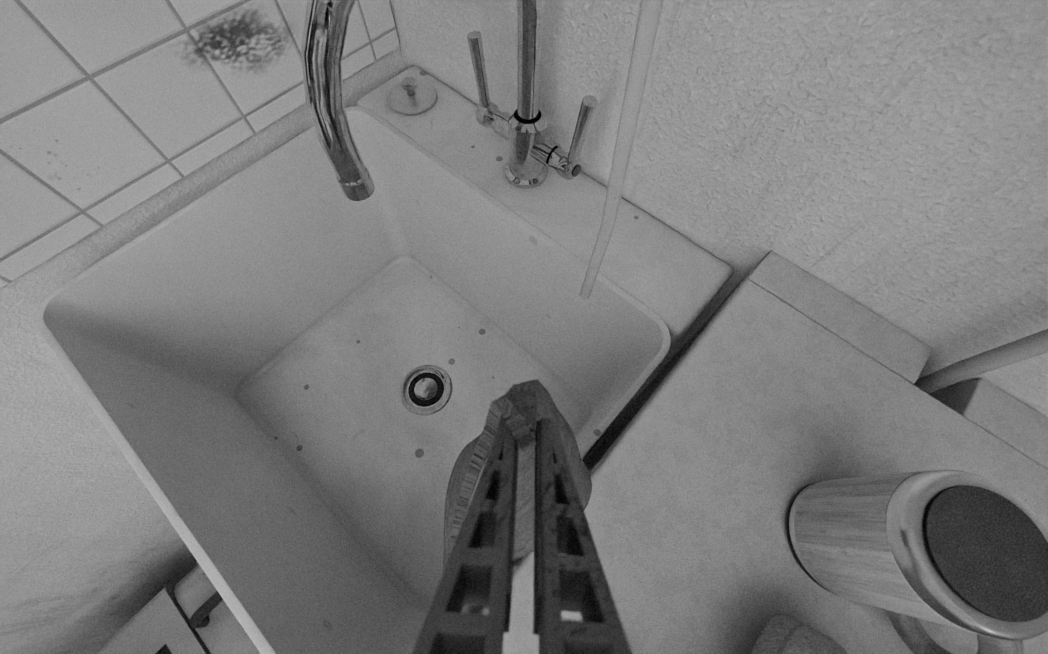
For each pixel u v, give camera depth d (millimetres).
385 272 839
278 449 684
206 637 863
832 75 300
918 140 292
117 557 859
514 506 87
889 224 340
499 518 84
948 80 262
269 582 390
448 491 290
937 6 245
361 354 765
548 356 708
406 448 694
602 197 517
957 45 250
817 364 377
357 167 319
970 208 298
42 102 387
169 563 1012
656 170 463
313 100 269
